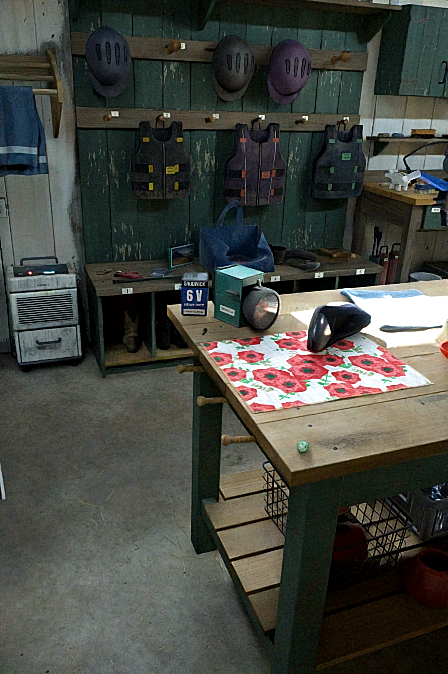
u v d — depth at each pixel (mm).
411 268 3714
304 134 3066
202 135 2874
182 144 2741
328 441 934
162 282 2702
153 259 3045
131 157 2745
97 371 2839
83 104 2626
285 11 2778
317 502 968
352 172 3116
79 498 1963
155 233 2991
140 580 1646
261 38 2789
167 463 2164
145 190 2771
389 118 3227
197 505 1667
